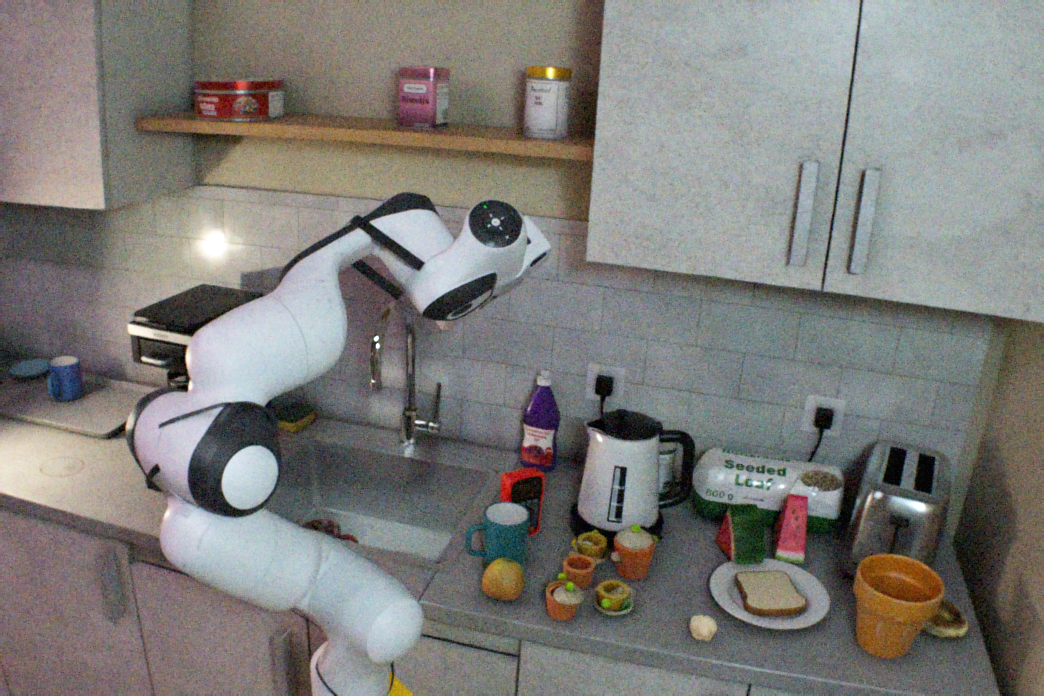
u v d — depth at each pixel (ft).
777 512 5.447
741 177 4.371
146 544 5.118
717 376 5.850
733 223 4.460
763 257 4.475
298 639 5.156
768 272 4.493
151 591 5.392
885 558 4.500
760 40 4.121
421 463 6.229
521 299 6.049
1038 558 4.159
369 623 3.431
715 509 5.554
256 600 3.251
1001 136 3.945
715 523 5.579
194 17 6.029
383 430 6.621
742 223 4.447
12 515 5.563
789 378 5.718
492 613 4.599
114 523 5.152
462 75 5.666
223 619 5.284
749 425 5.902
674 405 6.003
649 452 5.149
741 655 4.339
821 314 5.520
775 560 5.076
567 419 6.257
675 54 4.255
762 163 4.319
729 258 4.526
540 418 5.996
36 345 7.457
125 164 5.607
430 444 6.444
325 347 3.171
